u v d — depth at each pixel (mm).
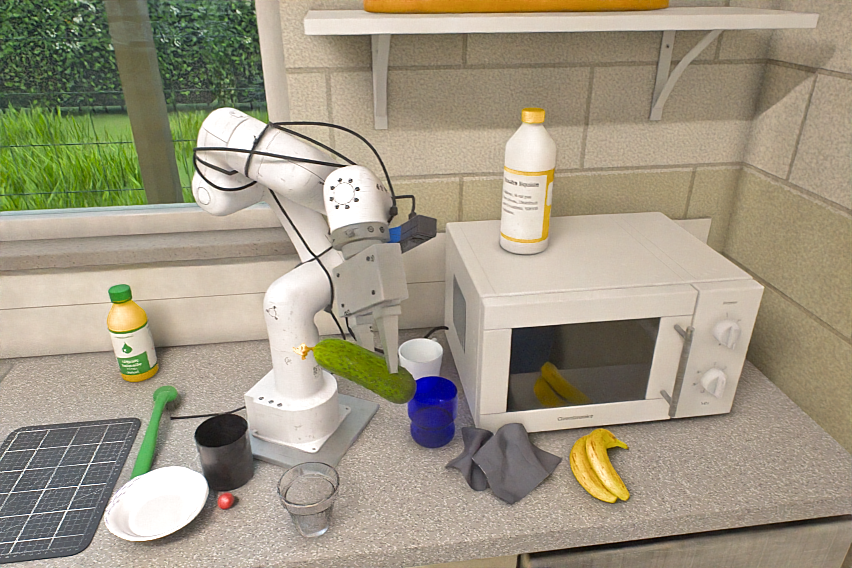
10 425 1095
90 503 929
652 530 914
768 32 1211
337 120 1171
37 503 929
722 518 924
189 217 1261
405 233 829
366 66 1135
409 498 940
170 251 1205
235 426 987
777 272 1244
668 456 1021
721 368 1047
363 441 1056
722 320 997
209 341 1333
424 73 1155
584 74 1197
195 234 1259
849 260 1064
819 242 1129
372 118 1179
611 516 908
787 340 1228
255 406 1019
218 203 909
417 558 871
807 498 938
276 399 1021
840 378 1100
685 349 963
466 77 1169
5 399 1163
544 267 1044
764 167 1262
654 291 968
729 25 954
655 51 1197
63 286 1232
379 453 1029
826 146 1098
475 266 1048
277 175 823
